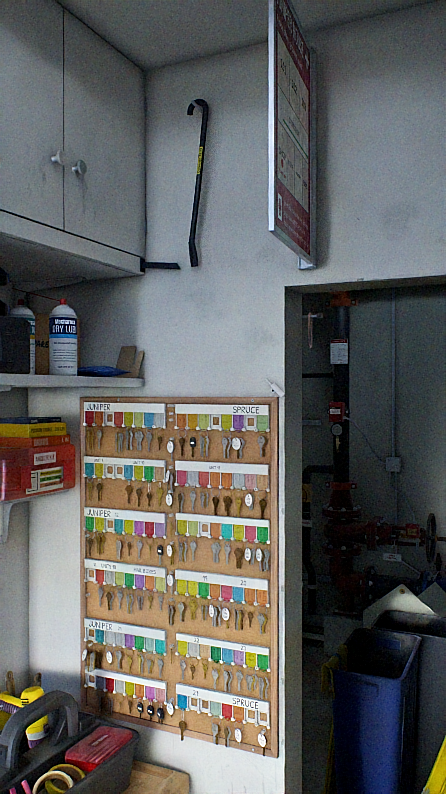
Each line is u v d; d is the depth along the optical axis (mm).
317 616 5350
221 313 1783
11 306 1997
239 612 1746
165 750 1868
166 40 1712
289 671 1753
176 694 1841
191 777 1834
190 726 1823
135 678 1883
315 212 1666
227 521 1757
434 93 1547
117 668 1923
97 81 1672
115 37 1698
